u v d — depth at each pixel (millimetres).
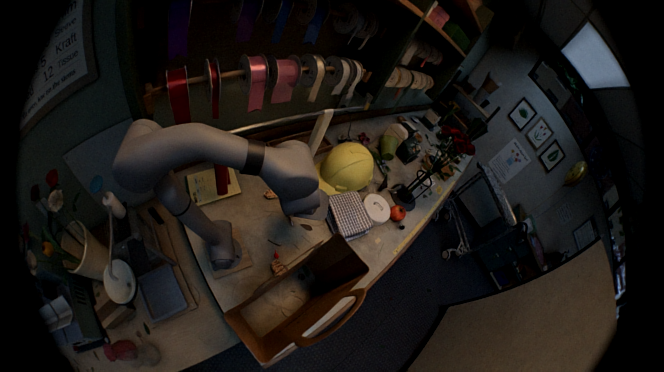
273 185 256
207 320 467
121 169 128
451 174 1167
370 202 821
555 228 1464
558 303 438
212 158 194
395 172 1065
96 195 341
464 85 1864
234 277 512
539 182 1607
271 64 410
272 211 685
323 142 974
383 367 1141
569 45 480
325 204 541
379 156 1074
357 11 390
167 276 472
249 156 219
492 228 2176
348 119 1150
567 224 1284
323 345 1152
